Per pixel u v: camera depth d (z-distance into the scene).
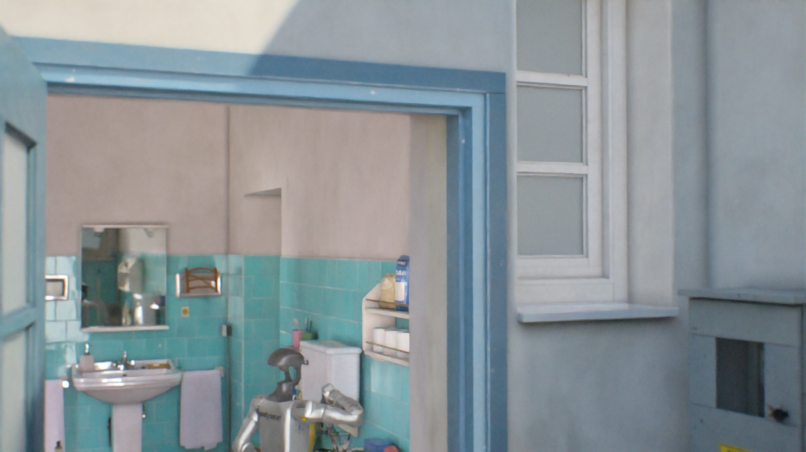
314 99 2.109
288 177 5.853
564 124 2.587
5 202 1.506
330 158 5.136
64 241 6.842
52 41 1.857
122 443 6.664
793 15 2.225
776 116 2.271
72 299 6.848
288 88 2.052
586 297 2.542
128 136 7.029
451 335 2.317
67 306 6.834
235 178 7.111
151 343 7.056
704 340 2.223
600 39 2.614
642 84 2.544
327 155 5.181
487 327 2.218
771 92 2.286
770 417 2.034
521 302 2.465
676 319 2.439
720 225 2.443
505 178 2.240
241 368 6.875
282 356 3.765
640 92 2.551
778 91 2.266
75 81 1.883
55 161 6.829
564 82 2.567
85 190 6.905
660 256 2.471
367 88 2.123
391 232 4.352
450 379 2.320
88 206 6.910
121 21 1.920
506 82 2.260
